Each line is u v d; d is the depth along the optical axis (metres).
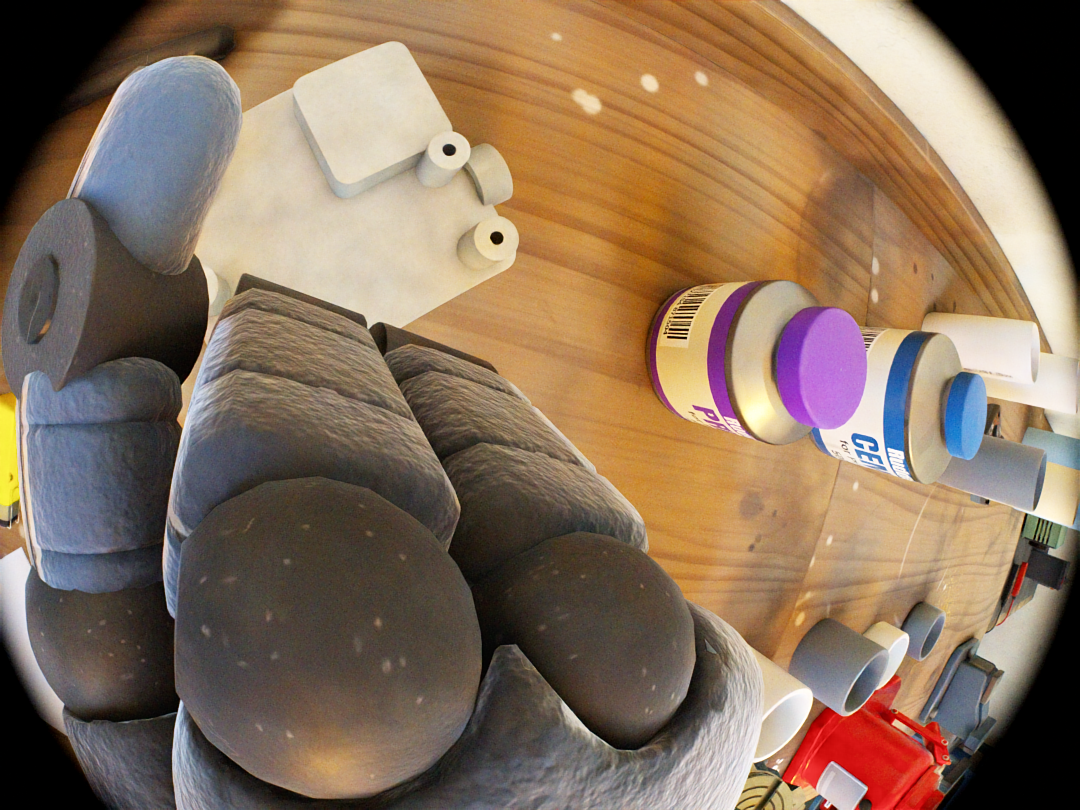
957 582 0.473
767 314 0.188
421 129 0.134
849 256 0.298
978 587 0.527
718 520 0.287
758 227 0.267
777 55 0.207
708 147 0.248
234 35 0.151
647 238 0.245
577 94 0.221
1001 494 0.266
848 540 0.341
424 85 0.132
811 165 0.276
